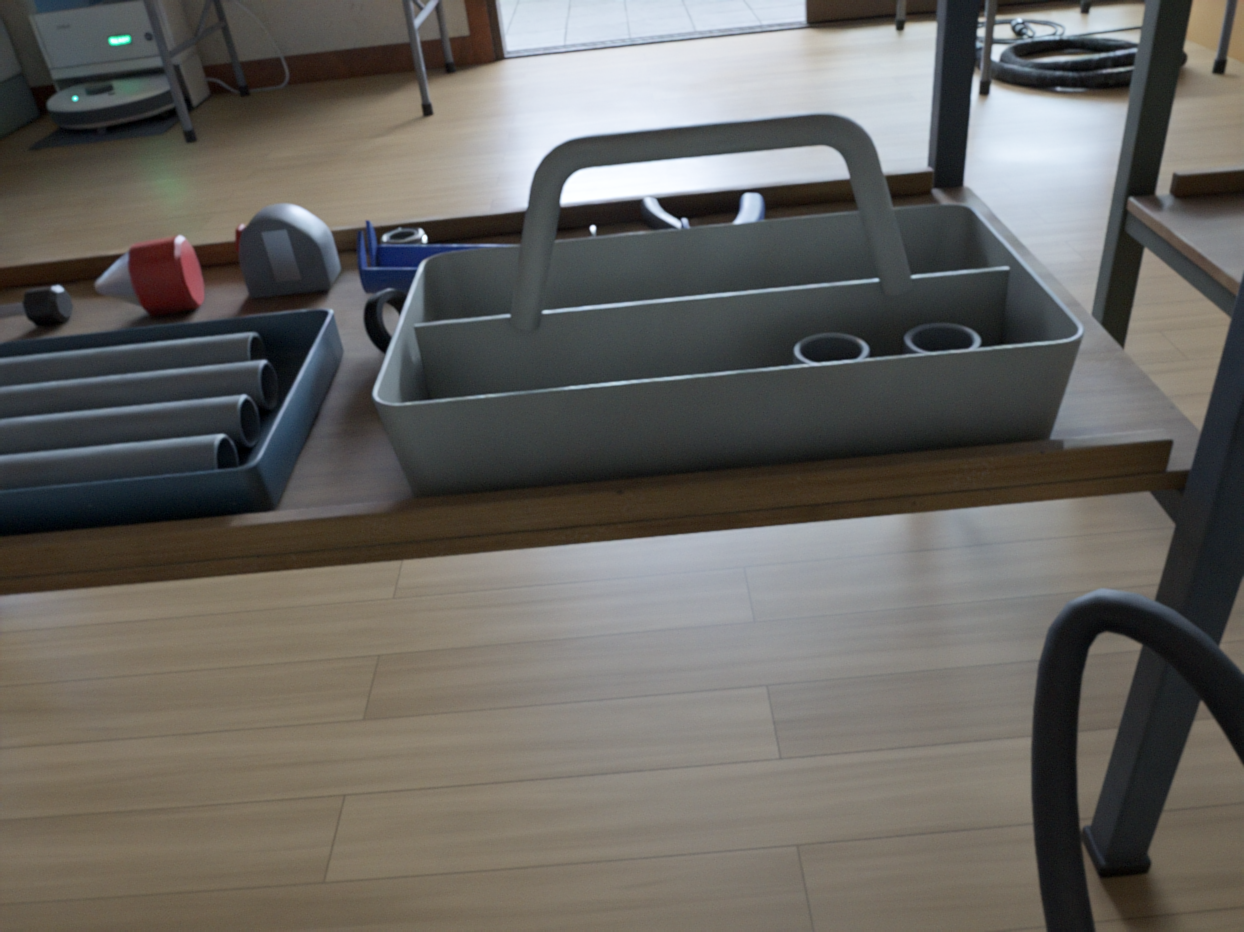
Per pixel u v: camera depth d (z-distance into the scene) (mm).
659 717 791
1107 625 198
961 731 752
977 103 2102
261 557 516
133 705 854
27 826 756
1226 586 502
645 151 513
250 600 958
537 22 3343
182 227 1908
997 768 721
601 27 3165
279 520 505
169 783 779
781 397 495
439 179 2000
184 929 672
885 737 754
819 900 649
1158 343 1203
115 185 2199
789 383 490
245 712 836
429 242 868
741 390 492
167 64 2348
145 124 2642
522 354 585
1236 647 793
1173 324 1238
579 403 493
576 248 653
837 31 2805
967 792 707
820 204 857
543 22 3333
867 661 820
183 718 836
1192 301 1284
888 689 793
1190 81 2108
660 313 573
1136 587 861
